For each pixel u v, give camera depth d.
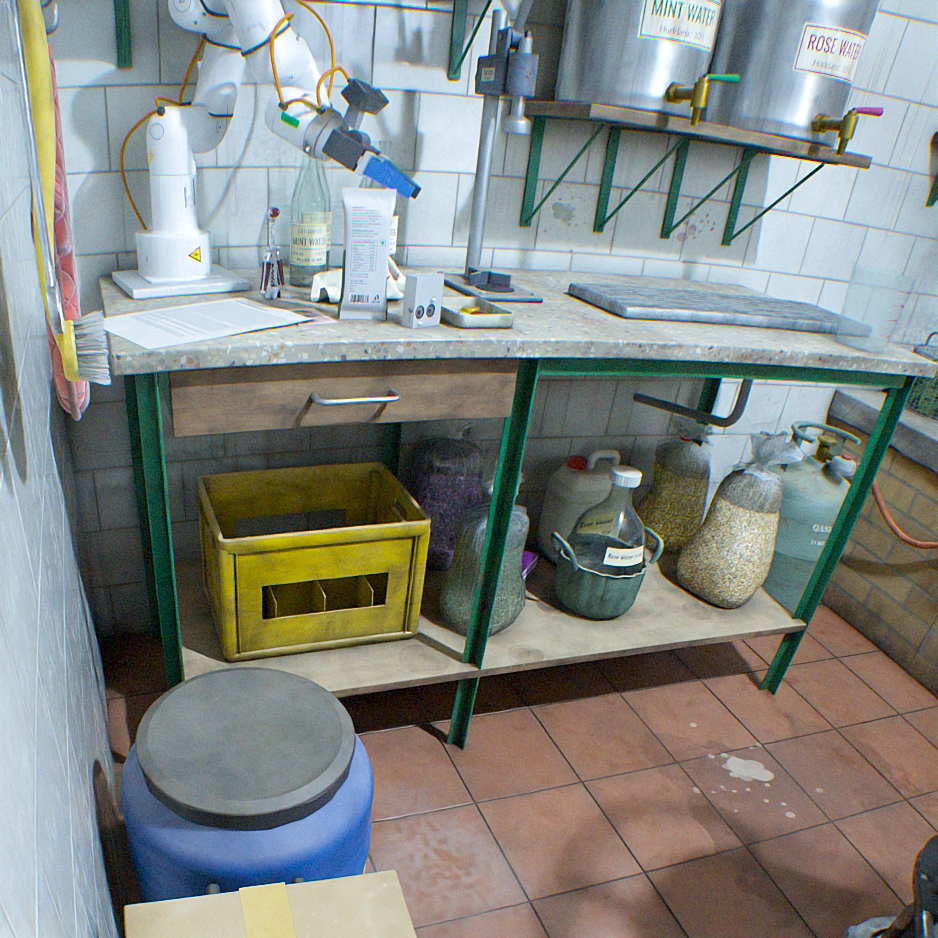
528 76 1.067
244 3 0.940
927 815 1.543
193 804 0.859
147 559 1.797
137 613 1.924
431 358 1.063
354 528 1.379
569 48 1.184
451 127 1.363
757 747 1.700
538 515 2.042
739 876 1.416
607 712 1.778
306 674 1.492
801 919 1.343
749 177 1.543
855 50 1.147
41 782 0.554
